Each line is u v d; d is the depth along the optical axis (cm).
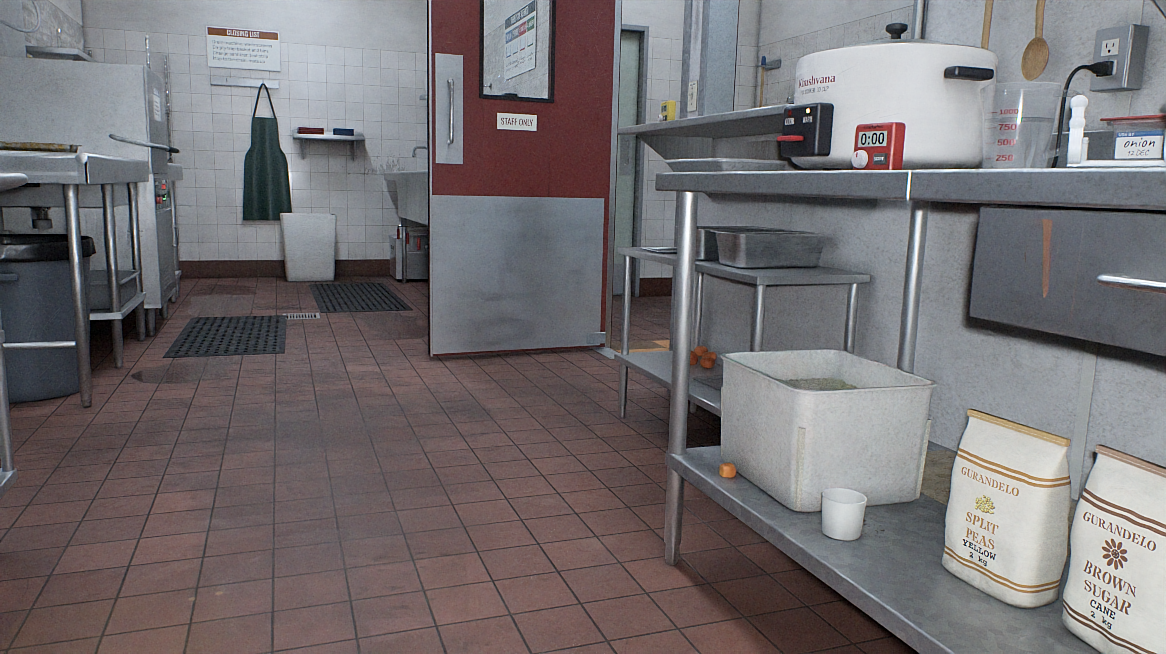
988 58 153.2
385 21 716.7
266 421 296.7
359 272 744.0
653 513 222.5
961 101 151.2
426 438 282.0
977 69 147.6
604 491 237.5
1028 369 181.8
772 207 274.0
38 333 310.4
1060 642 112.7
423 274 714.4
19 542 195.4
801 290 260.2
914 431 158.7
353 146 713.8
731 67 315.7
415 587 178.8
